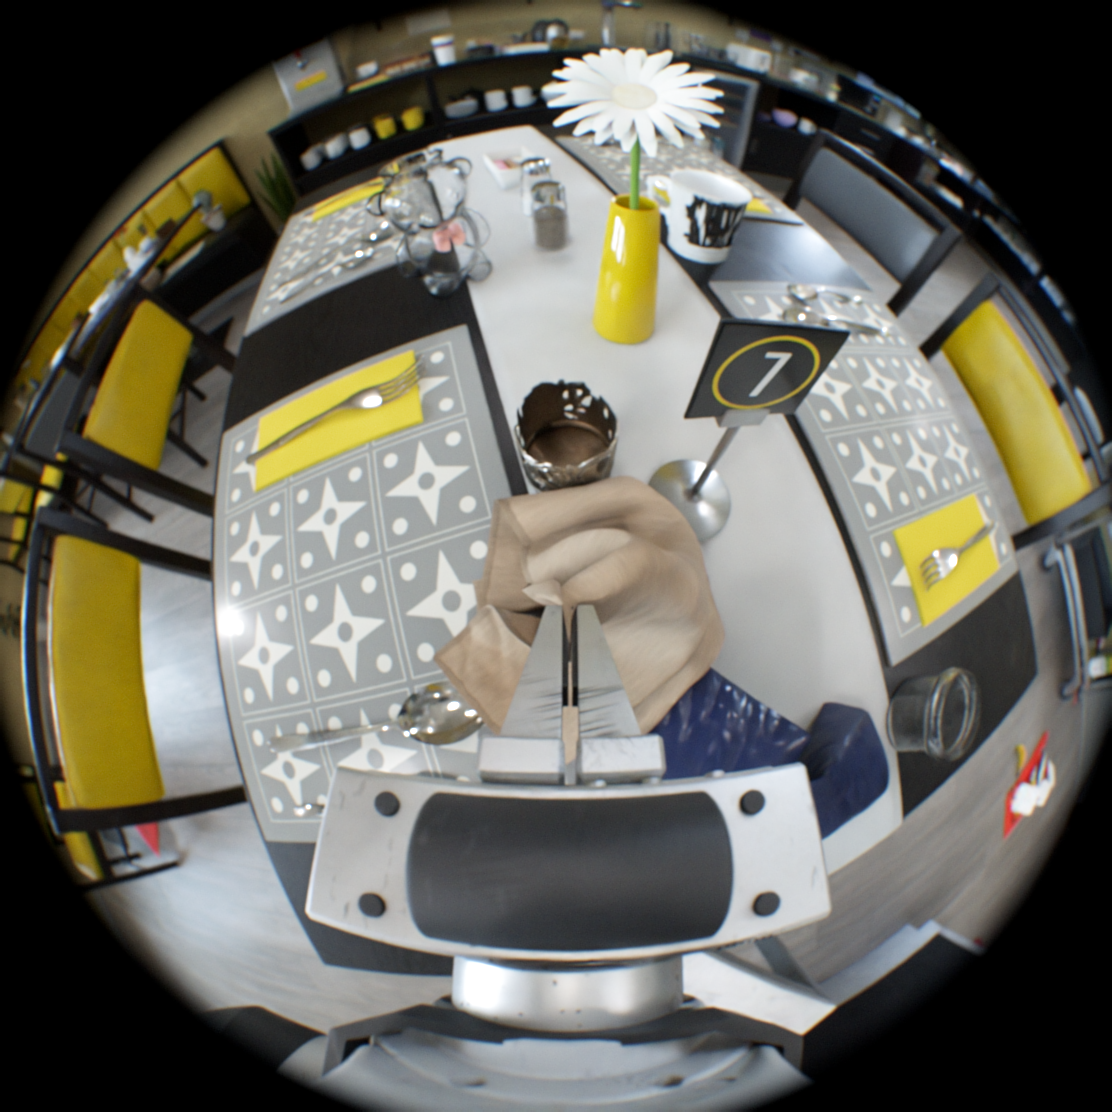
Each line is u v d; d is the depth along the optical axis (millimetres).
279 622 261
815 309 316
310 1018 628
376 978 735
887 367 297
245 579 271
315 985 700
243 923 759
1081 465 208
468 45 655
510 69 952
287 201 1240
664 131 96
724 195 287
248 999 610
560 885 54
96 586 312
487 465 281
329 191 468
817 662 241
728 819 73
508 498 252
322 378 320
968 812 737
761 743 181
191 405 1310
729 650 247
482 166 430
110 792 229
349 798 78
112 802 226
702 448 282
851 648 241
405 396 297
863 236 505
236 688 249
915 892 686
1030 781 677
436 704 241
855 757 179
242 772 237
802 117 1031
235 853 845
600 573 149
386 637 255
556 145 450
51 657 204
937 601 237
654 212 190
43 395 370
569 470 226
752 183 401
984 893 569
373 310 340
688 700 209
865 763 182
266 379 329
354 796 78
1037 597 900
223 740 949
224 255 1202
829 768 166
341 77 609
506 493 275
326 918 54
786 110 1081
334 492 283
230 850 847
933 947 418
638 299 260
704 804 67
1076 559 671
